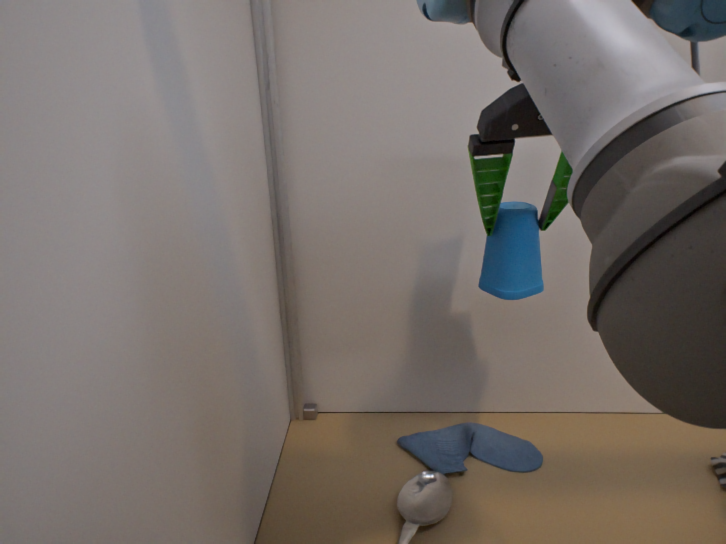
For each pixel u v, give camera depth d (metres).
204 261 0.416
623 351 0.155
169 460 0.346
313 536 0.561
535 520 0.574
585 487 0.619
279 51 0.610
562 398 0.755
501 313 0.713
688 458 0.664
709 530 0.558
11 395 0.205
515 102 0.430
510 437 0.707
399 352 0.740
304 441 0.715
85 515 0.252
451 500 0.587
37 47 0.224
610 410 0.758
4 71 0.204
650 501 0.597
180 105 0.374
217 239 0.448
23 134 0.214
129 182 0.298
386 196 0.664
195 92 0.404
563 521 0.572
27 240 0.214
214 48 0.452
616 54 0.180
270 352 0.641
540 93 0.207
